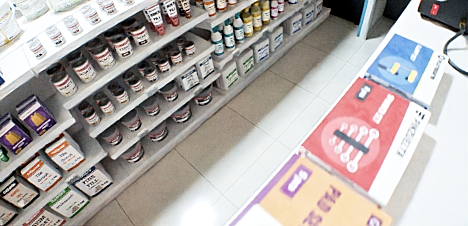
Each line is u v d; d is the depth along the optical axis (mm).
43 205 1294
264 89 2326
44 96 1320
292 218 278
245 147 1949
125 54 1300
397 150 375
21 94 1211
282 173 317
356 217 267
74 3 1293
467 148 410
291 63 2517
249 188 1727
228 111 2206
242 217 287
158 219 1648
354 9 2705
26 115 1045
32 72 958
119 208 1725
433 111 479
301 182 306
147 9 1289
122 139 1608
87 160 1437
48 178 1279
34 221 1323
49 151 1249
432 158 413
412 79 481
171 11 1386
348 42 2641
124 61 1302
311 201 288
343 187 293
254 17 1987
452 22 626
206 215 1636
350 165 372
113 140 1537
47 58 983
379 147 384
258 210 290
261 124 2073
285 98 2225
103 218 1683
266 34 2332
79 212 1576
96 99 1404
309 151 398
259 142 1963
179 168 1895
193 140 2050
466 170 383
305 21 2614
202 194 1738
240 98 2289
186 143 2038
